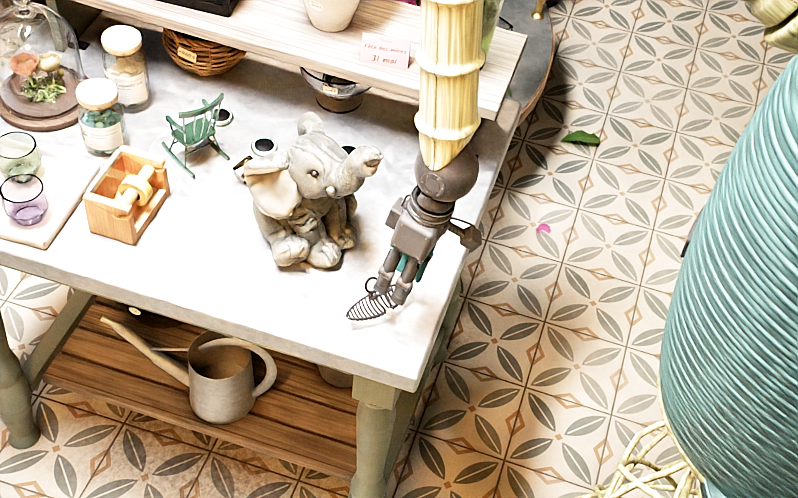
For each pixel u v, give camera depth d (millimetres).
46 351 2278
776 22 1107
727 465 1075
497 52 1851
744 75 3292
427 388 2466
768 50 3379
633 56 3316
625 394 2499
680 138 3088
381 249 1751
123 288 1664
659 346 2597
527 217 2842
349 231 1729
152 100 1939
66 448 2303
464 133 1356
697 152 3055
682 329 1071
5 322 2501
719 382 1023
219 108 1777
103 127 1804
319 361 1636
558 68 3254
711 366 1026
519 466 2353
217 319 1642
